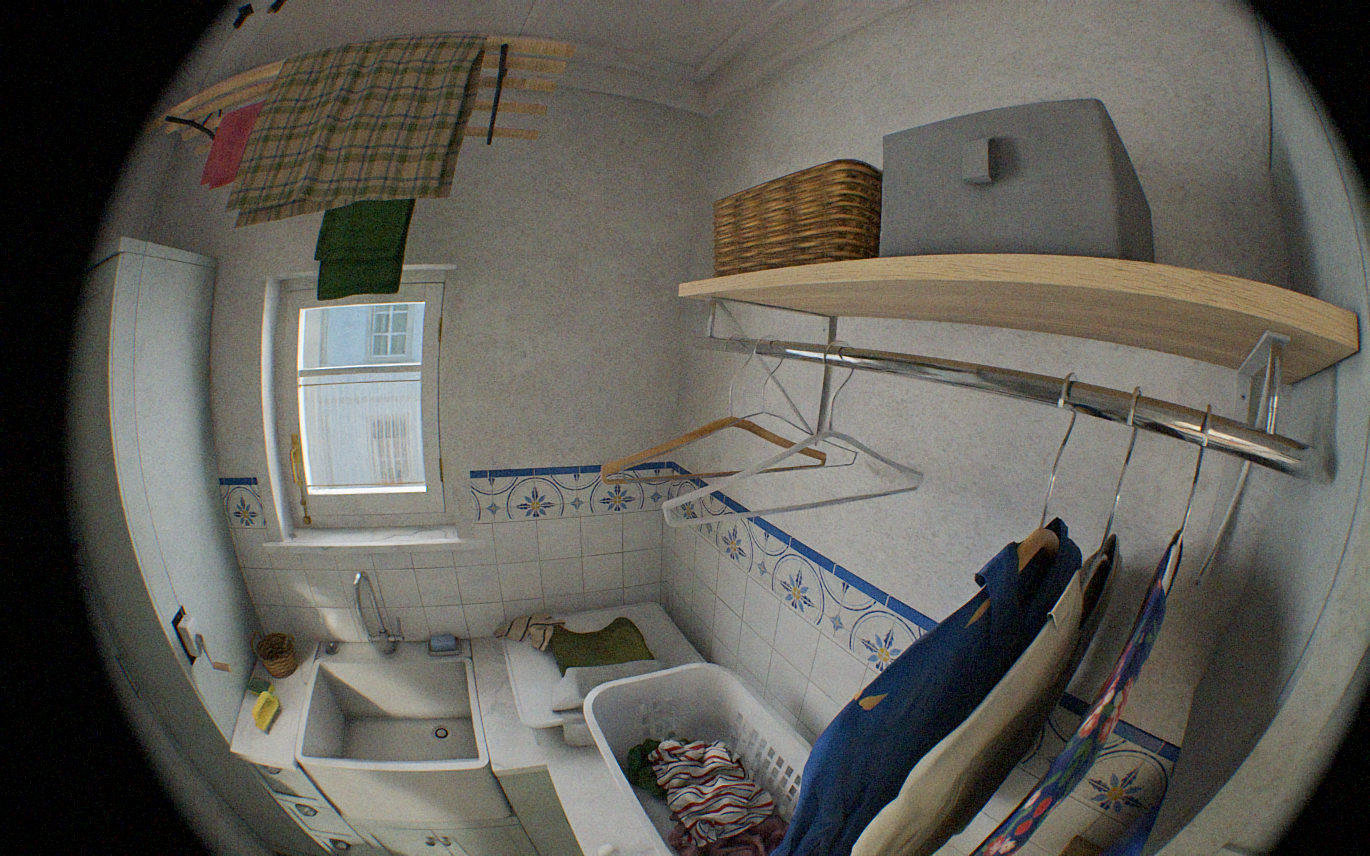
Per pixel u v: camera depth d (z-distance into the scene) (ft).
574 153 3.747
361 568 3.422
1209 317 0.566
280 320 2.711
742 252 2.176
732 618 4.134
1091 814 1.111
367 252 2.229
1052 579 1.137
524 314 3.967
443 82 1.302
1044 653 0.669
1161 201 1.054
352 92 1.029
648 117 4.005
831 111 2.733
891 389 2.564
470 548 4.042
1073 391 0.910
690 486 4.770
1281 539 0.542
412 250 3.181
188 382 1.582
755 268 2.095
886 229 1.366
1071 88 1.233
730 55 3.279
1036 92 1.415
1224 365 0.917
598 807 2.496
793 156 3.160
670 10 2.553
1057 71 1.254
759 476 3.742
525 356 4.073
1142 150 1.045
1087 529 1.554
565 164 3.739
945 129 1.088
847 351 1.614
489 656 4.020
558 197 3.814
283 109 0.781
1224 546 0.937
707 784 2.475
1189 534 1.102
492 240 3.597
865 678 2.680
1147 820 0.652
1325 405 0.322
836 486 2.985
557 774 2.739
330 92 0.948
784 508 1.703
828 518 3.055
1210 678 0.755
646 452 2.139
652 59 3.386
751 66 3.373
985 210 1.040
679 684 3.285
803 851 0.838
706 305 4.429
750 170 3.683
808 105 2.935
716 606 4.393
